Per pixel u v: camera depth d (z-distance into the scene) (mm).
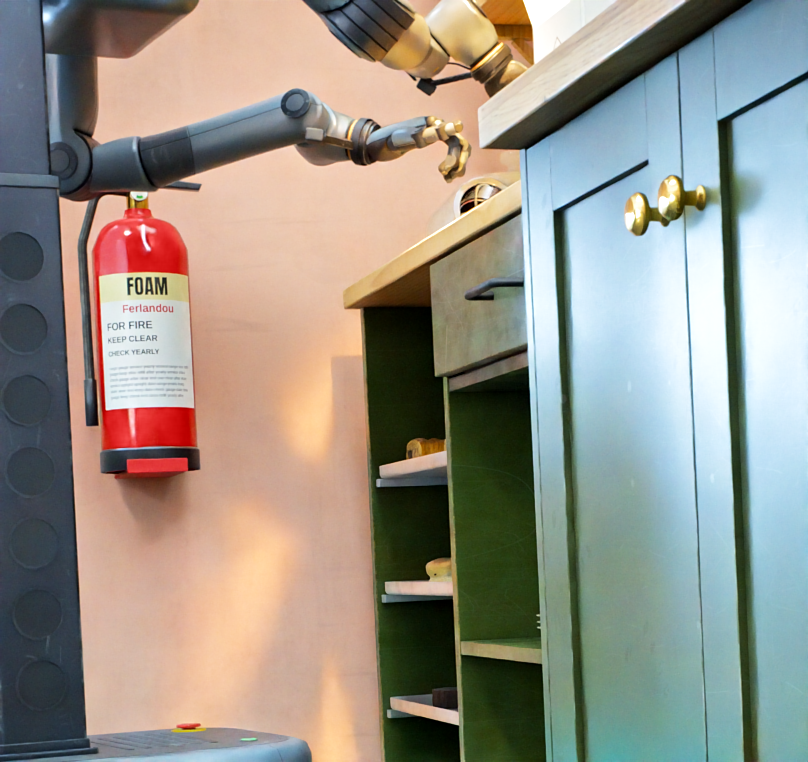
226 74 3316
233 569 3332
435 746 3289
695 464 1621
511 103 1885
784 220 1458
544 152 1928
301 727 3369
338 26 2514
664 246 1655
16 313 2540
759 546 1528
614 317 1796
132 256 3111
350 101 3376
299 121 2836
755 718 1551
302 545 3365
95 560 3268
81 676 2581
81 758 2520
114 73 3264
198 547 3315
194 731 2858
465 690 2814
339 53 3369
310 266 3361
